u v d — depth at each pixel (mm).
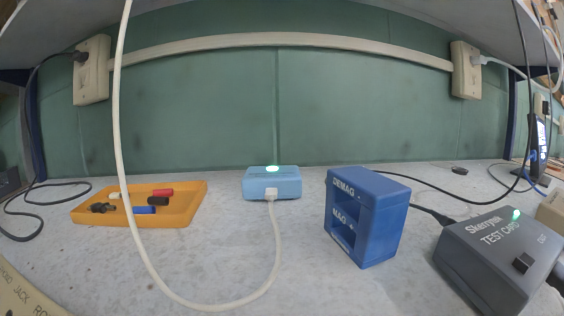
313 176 276
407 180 252
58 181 242
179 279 96
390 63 293
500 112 353
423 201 189
